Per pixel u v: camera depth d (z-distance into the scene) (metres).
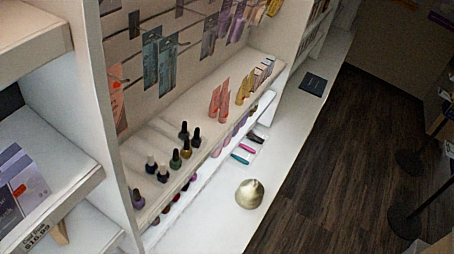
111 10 0.370
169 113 0.897
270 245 1.936
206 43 0.689
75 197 0.343
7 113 0.397
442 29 2.972
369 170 2.623
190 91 0.993
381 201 2.365
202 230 1.062
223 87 0.881
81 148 0.386
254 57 1.238
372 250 1.995
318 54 2.174
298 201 2.249
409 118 3.430
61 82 0.298
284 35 1.181
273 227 2.046
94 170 0.365
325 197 2.316
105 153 0.344
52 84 0.317
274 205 2.188
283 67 1.221
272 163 1.366
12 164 0.265
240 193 1.138
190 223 1.075
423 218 2.279
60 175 0.347
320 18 1.621
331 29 2.802
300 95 1.814
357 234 2.089
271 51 1.261
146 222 0.627
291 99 1.765
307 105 1.750
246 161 1.322
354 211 2.250
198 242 1.023
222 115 0.875
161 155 0.773
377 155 2.798
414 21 3.130
